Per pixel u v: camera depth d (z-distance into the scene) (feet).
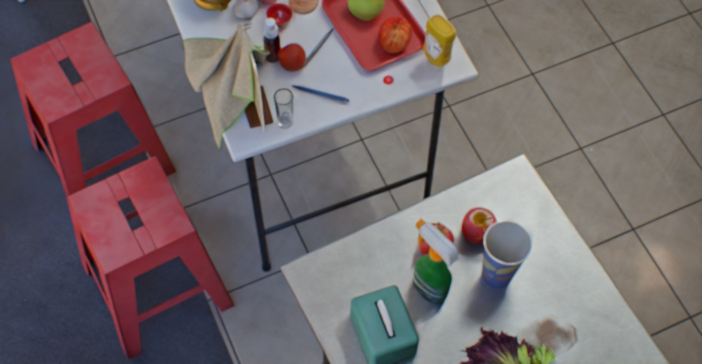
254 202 8.295
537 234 6.995
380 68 7.632
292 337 9.084
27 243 9.465
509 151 10.068
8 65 10.421
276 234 9.570
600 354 6.589
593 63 10.605
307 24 7.814
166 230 7.962
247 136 7.319
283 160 9.958
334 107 7.456
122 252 7.863
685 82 10.517
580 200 9.821
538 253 6.926
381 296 6.447
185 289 9.281
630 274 9.458
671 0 11.033
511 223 6.466
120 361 8.940
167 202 8.081
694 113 10.336
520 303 6.747
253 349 9.022
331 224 9.635
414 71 7.627
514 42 10.712
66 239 9.494
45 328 9.070
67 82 8.607
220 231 9.571
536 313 6.715
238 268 9.394
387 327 6.317
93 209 8.036
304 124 7.379
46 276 9.310
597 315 6.719
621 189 9.890
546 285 6.814
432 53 7.461
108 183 8.155
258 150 7.282
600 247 9.585
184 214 8.033
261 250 9.032
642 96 10.420
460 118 10.241
